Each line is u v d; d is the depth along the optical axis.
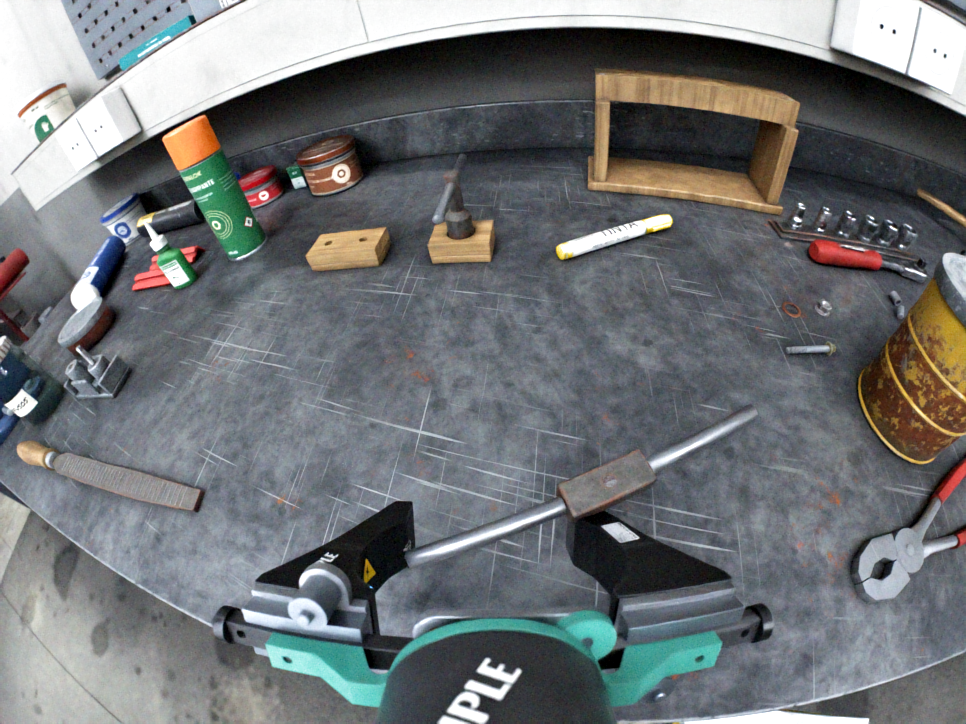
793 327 0.257
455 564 0.204
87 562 1.146
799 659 0.123
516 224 0.409
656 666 0.076
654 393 0.248
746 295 0.289
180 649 0.917
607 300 0.312
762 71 0.359
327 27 0.320
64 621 0.969
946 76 0.125
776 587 0.152
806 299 0.273
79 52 0.423
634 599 0.098
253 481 0.260
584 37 0.407
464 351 0.303
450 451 0.251
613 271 0.334
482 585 0.194
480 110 0.520
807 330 0.252
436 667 0.066
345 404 0.290
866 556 0.135
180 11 0.386
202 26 0.311
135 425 0.321
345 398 0.294
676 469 0.212
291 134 0.602
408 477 0.244
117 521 0.252
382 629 0.185
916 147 0.310
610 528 0.144
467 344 0.307
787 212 0.363
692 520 0.191
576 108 0.488
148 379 0.362
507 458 0.240
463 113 0.529
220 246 0.537
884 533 0.143
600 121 0.367
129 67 0.343
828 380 0.220
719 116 0.430
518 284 0.343
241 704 0.803
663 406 0.241
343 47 0.340
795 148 0.419
